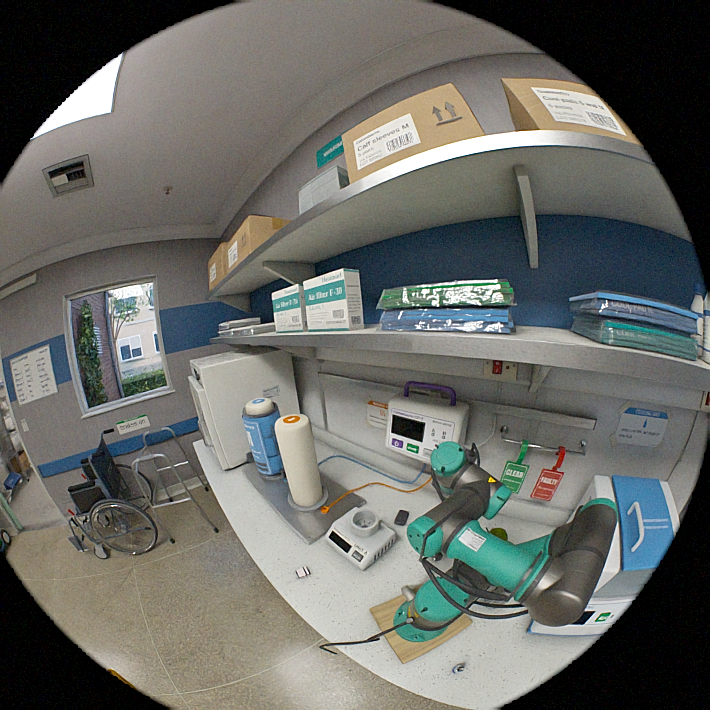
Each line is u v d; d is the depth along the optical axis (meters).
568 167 0.090
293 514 0.622
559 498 0.328
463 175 0.230
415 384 0.566
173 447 1.680
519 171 0.156
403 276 0.612
